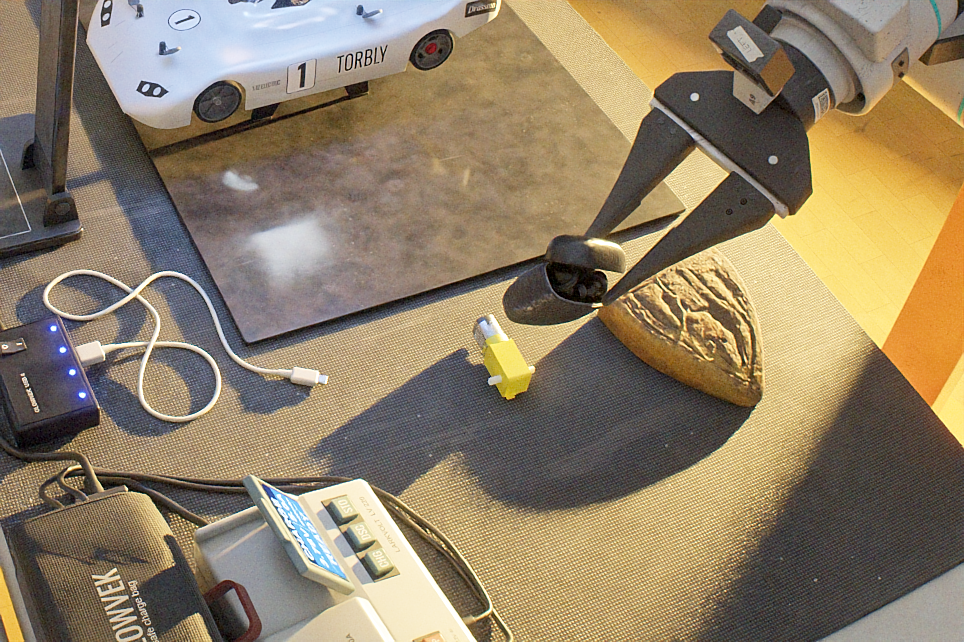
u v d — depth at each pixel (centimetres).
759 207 79.1
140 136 119.6
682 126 84.8
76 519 77.8
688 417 95.7
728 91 83.6
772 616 82.5
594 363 100.0
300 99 123.3
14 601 86.3
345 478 91.7
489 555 87.5
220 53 112.2
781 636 81.3
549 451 93.9
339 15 116.0
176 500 91.4
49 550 76.1
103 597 73.4
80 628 71.9
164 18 117.3
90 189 115.3
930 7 78.8
